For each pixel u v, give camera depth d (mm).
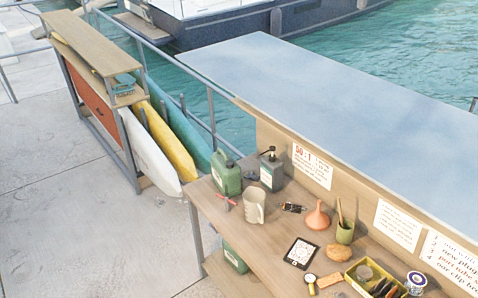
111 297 2644
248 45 1948
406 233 1680
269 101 1462
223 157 2129
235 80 1624
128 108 3272
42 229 3185
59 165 3886
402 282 1681
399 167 1108
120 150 4060
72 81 4410
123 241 3039
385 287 1578
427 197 1005
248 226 1966
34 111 4810
